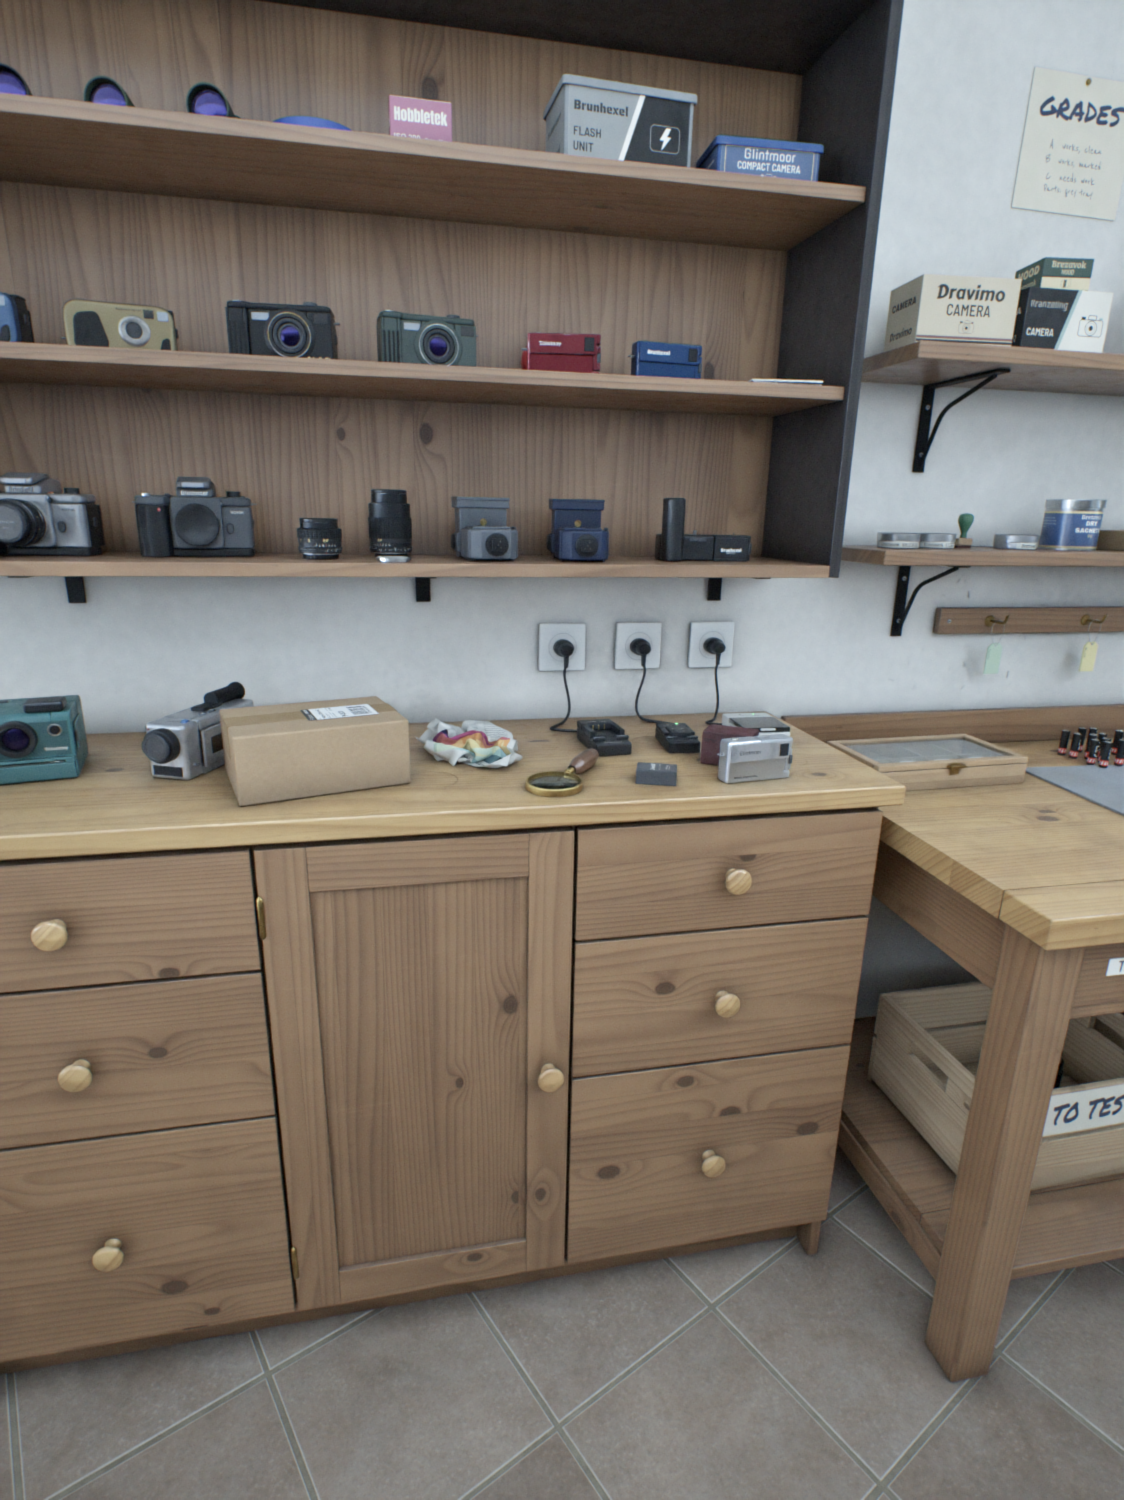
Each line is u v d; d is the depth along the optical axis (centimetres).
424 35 113.4
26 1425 111.1
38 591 124.3
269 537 127.7
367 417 125.7
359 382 108.9
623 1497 104.2
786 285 132.1
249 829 95.8
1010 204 137.7
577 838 105.8
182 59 108.8
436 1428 111.6
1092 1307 130.6
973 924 112.7
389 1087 111.1
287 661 134.7
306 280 118.9
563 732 137.0
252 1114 107.1
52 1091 100.4
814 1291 132.4
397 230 119.4
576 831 106.2
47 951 95.4
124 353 97.6
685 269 129.0
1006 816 124.8
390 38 112.7
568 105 104.6
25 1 103.9
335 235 118.0
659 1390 117.0
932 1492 105.4
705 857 110.1
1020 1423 113.6
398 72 114.0
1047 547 144.9
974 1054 160.6
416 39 113.4
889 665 158.0
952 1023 157.0
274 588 131.1
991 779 138.8
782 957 117.5
